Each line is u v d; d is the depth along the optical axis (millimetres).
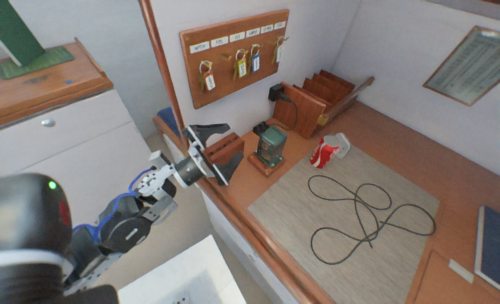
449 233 509
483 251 462
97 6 998
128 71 1316
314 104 603
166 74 348
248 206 532
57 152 800
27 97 680
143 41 1265
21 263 134
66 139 795
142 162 1186
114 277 1069
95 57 1134
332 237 486
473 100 611
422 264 455
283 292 637
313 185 585
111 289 199
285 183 584
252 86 564
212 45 368
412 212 542
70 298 144
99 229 291
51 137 750
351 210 537
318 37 655
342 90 761
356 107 875
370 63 790
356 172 626
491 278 422
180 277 712
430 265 454
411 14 620
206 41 354
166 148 1715
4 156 674
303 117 667
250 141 695
